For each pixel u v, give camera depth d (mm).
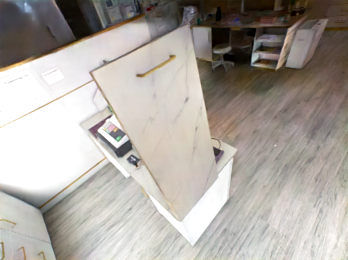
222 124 2516
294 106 2484
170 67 569
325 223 1457
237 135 2311
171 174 756
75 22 6656
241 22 3196
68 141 1890
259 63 3333
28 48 4381
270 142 2127
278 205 1611
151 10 5566
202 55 4078
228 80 3336
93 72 418
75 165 2070
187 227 1169
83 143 2025
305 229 1450
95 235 1745
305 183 1706
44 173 1853
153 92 555
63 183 2058
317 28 2683
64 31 4727
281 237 1440
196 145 816
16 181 1701
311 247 1367
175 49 560
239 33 5025
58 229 1871
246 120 2476
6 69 1334
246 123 2435
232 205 1690
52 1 4353
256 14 3282
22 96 1460
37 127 1629
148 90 540
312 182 1701
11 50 4203
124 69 467
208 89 3250
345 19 3644
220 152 1197
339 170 1737
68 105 1738
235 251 1430
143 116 558
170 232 1627
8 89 1387
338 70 2865
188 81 646
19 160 1642
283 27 2676
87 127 1814
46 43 4571
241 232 1515
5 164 1582
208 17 3967
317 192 1630
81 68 1683
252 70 3422
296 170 1814
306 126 2192
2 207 1492
